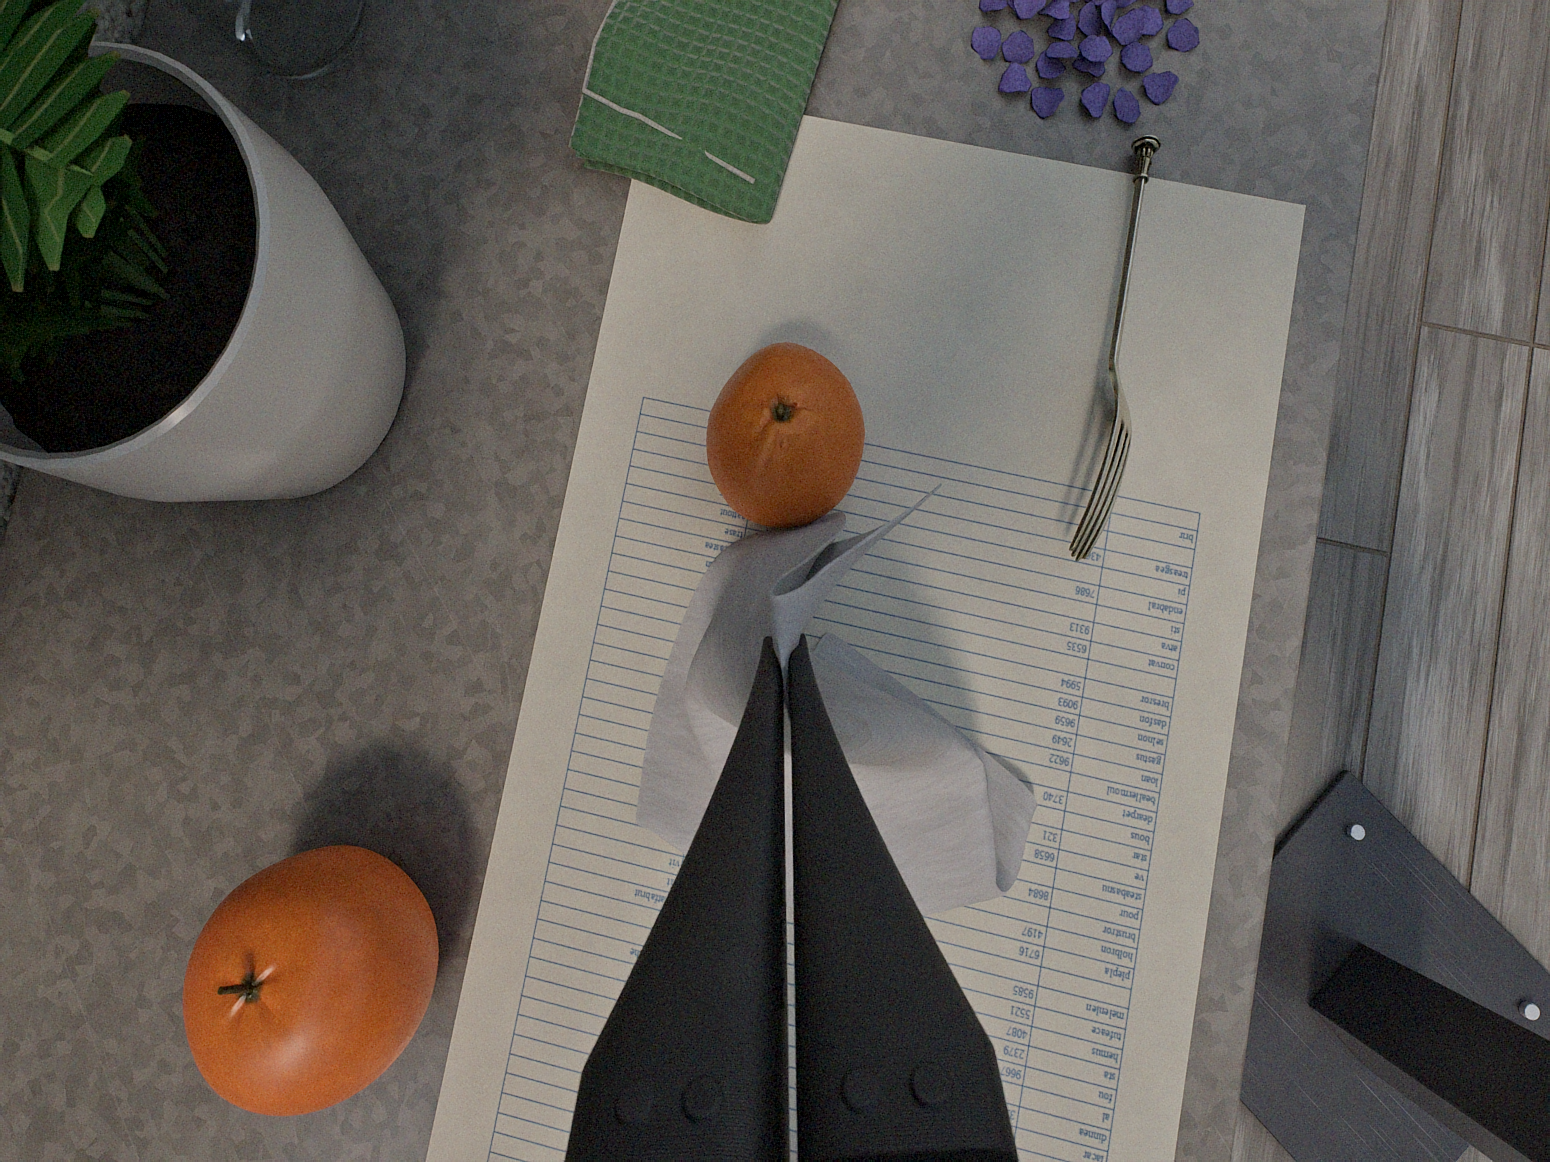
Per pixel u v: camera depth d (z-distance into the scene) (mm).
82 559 326
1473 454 1082
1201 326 310
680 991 102
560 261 327
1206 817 294
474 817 308
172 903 311
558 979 300
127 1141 304
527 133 333
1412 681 1059
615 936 301
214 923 254
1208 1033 288
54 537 328
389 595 318
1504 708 1050
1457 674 1057
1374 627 1068
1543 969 1006
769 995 103
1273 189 314
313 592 320
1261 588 301
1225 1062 286
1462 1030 830
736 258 322
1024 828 287
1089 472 307
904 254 319
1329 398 306
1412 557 1074
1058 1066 288
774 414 264
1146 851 294
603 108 317
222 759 316
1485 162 1117
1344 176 313
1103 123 320
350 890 260
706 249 323
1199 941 290
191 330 248
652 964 106
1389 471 1085
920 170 322
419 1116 299
